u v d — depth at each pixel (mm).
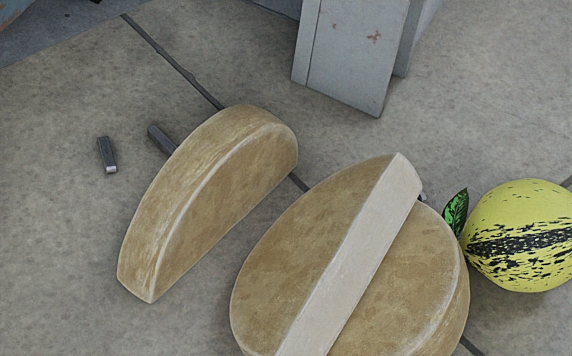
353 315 508
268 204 597
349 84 649
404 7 589
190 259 552
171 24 701
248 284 527
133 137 624
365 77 638
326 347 492
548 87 692
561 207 533
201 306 544
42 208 580
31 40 676
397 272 521
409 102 669
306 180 613
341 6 611
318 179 614
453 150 642
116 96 648
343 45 630
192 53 682
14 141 613
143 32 693
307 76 663
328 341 493
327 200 541
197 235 544
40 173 597
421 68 693
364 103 653
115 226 575
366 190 526
